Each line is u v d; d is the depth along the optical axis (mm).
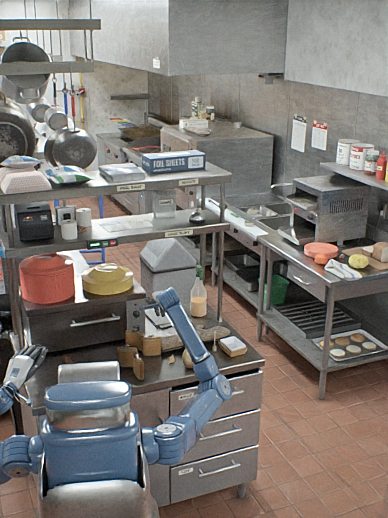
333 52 4834
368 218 4714
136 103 9041
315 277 4009
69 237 2881
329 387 4372
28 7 8042
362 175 4313
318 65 5044
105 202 8808
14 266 2804
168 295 2556
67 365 2014
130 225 3079
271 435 3863
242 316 5427
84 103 8757
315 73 5099
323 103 5047
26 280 2925
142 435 2105
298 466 3591
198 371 2566
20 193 2681
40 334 2945
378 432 3888
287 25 5385
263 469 3568
